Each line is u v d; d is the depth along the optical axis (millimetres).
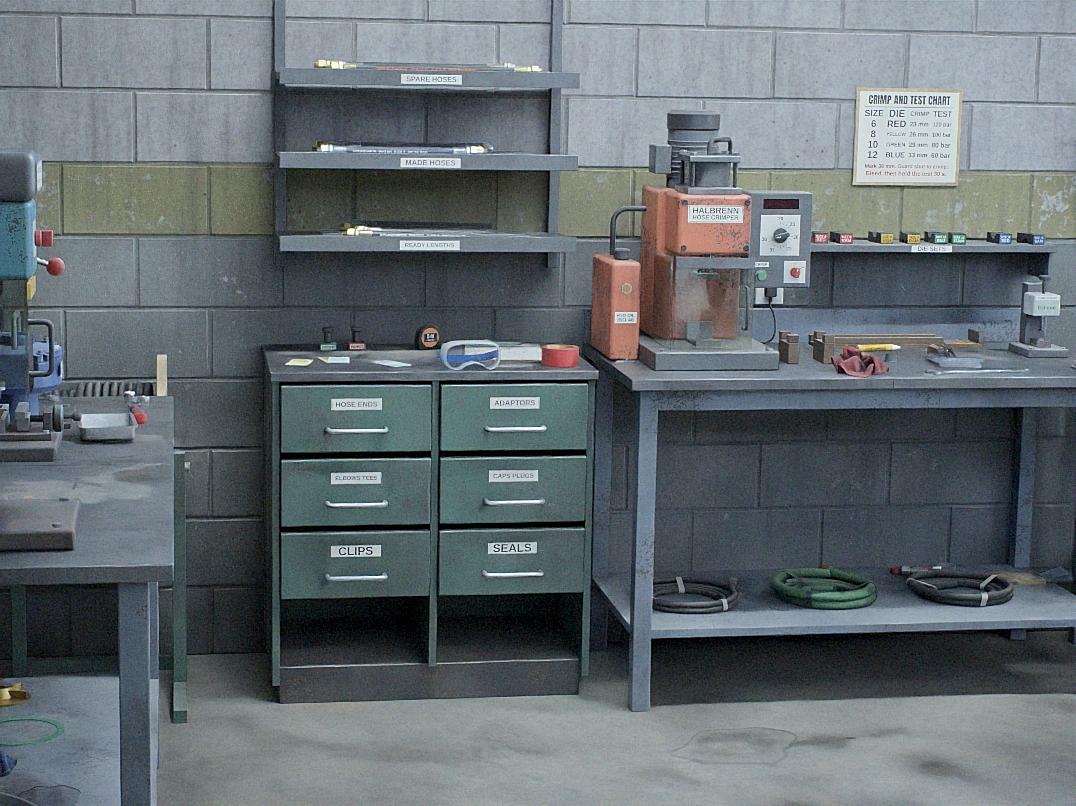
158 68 5879
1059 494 6522
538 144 6086
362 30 5953
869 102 6215
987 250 6177
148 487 4070
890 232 6299
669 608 5847
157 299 5980
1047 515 6528
